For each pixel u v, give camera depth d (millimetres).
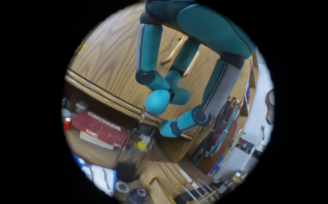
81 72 154
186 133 377
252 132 773
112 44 174
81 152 162
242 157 737
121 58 198
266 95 745
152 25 51
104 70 186
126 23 169
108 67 189
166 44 243
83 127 190
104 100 204
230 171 755
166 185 222
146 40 58
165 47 244
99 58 169
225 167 831
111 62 189
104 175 120
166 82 99
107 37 160
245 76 564
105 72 188
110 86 204
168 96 96
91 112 287
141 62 71
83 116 225
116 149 295
